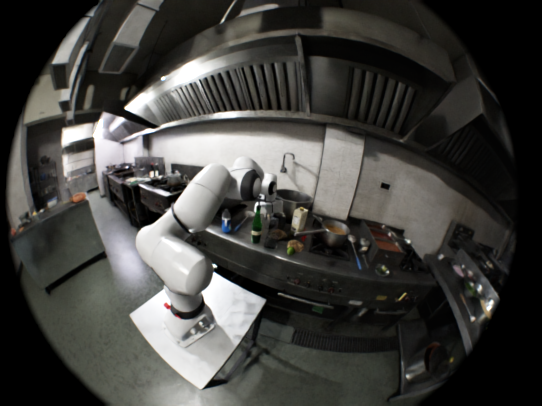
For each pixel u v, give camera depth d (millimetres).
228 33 417
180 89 1137
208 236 1032
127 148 3010
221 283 587
